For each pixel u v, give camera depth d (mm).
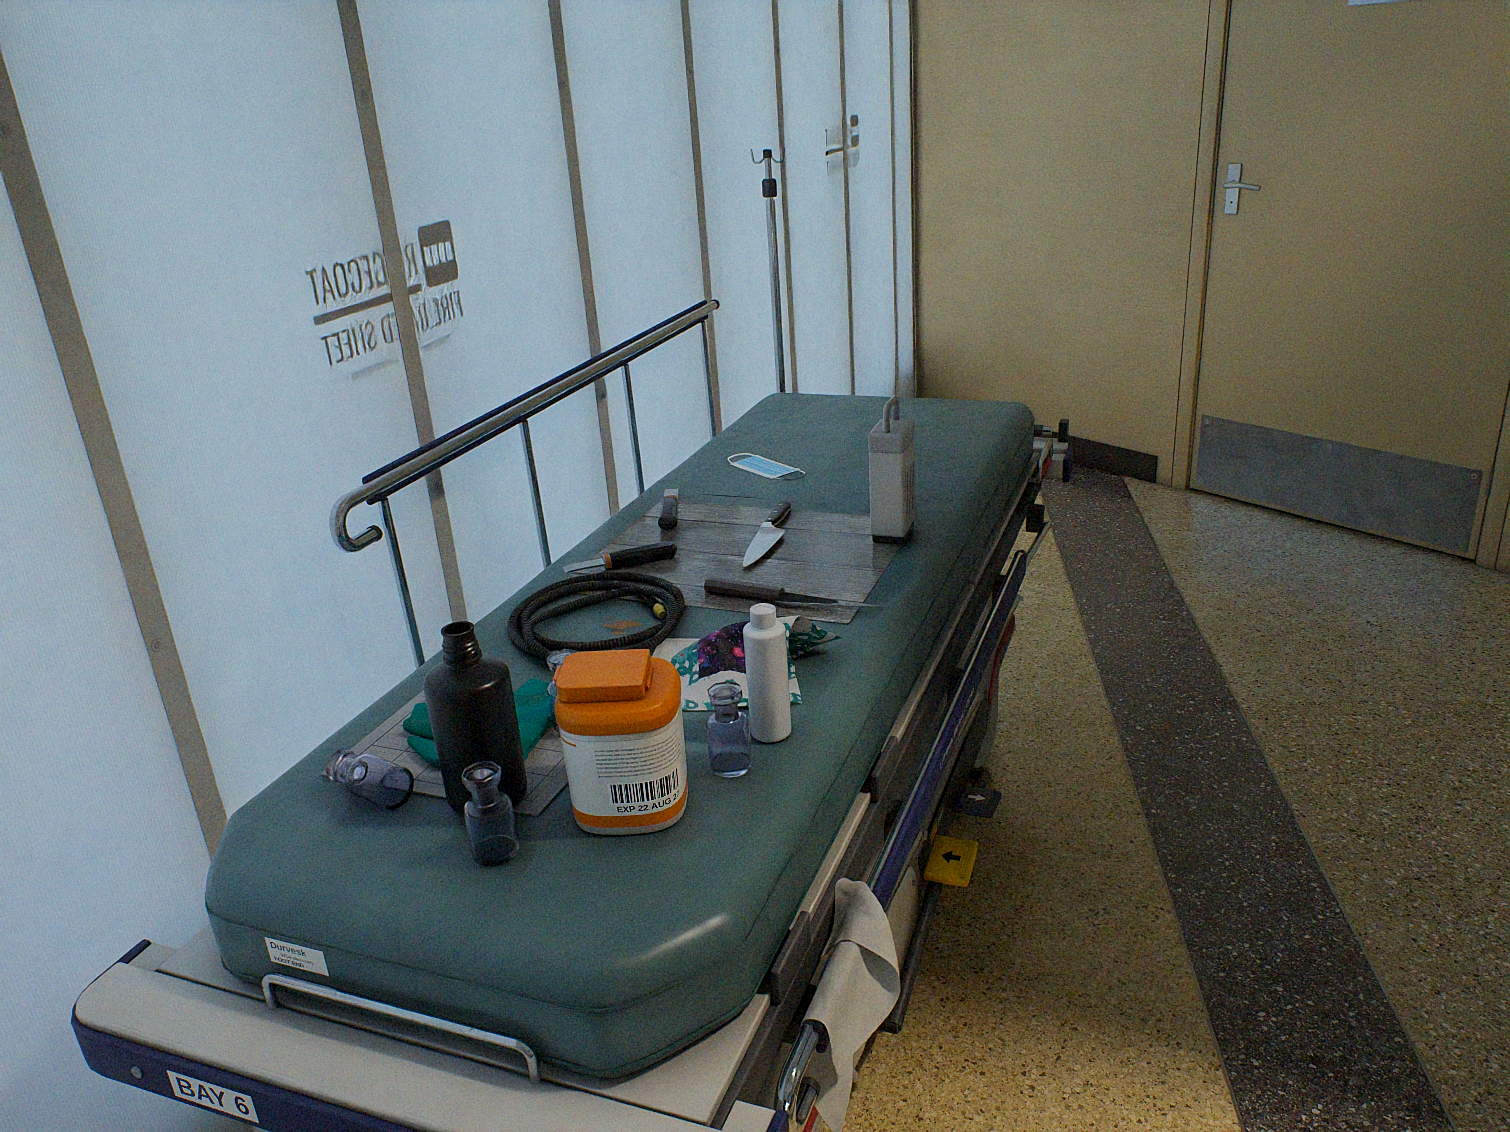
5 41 1234
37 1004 1371
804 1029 1183
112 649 1422
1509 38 2989
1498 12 2991
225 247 1527
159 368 1448
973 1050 1914
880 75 4122
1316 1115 1759
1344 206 3425
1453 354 3315
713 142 2887
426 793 1365
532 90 2143
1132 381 4145
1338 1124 1743
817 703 1500
